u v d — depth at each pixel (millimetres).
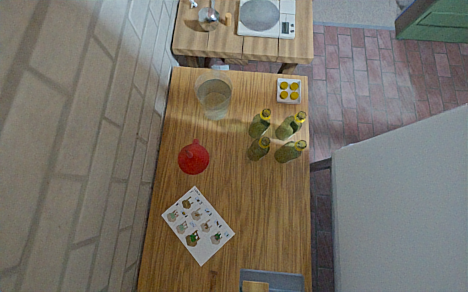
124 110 433
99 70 342
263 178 632
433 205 305
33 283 251
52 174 267
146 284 561
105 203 396
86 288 359
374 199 424
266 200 616
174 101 696
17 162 218
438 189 300
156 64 596
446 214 287
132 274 549
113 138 401
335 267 566
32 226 245
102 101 356
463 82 1557
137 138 514
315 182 1373
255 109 689
